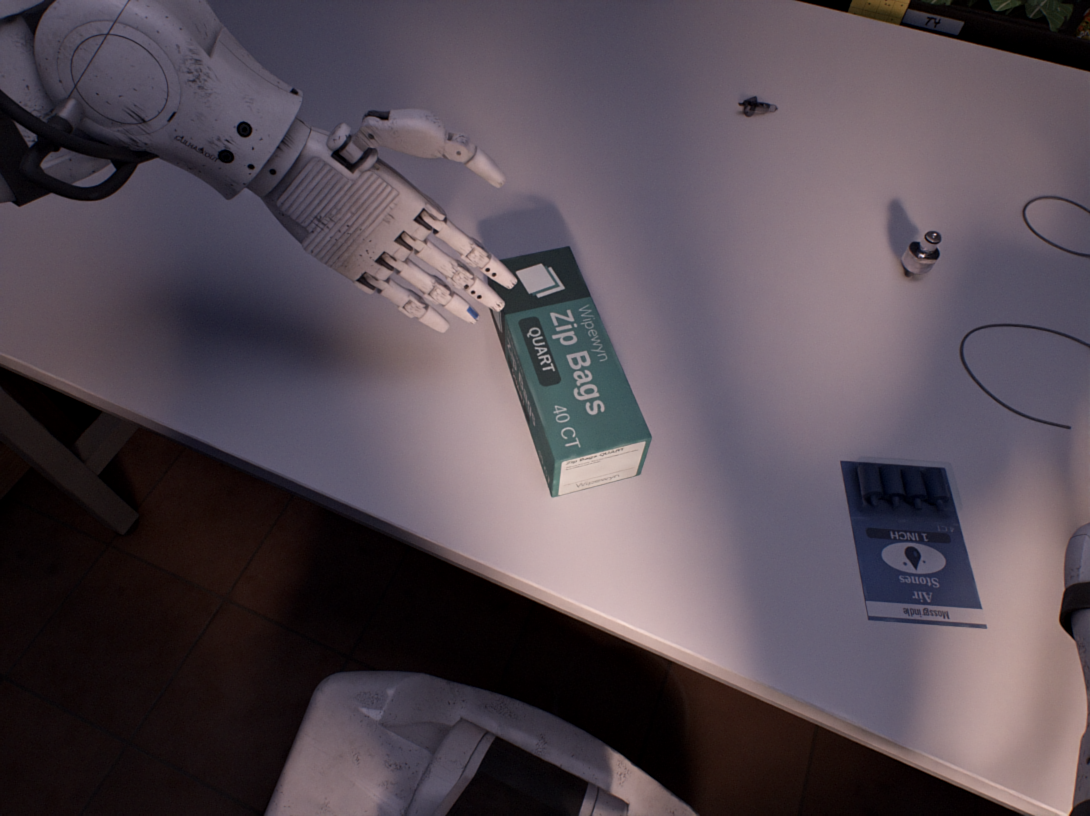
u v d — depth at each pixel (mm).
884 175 788
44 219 724
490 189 762
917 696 500
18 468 1275
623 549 552
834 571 547
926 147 815
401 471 583
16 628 1238
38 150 345
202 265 696
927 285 704
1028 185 785
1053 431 618
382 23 921
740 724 1183
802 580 543
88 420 1460
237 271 693
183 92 370
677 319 674
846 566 549
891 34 934
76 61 351
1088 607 390
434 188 761
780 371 645
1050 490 588
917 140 821
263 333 654
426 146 434
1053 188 783
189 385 623
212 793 1113
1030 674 510
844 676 506
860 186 778
